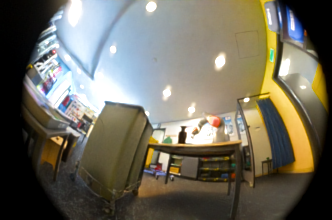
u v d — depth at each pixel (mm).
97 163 325
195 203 540
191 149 786
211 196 691
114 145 419
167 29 1074
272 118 963
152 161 4280
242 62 1245
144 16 822
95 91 3058
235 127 2318
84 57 1521
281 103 777
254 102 2031
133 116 558
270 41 473
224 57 1321
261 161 1145
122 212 210
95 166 308
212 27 886
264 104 1245
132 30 1061
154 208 387
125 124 514
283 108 725
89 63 1802
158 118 4159
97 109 5125
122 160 404
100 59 1607
